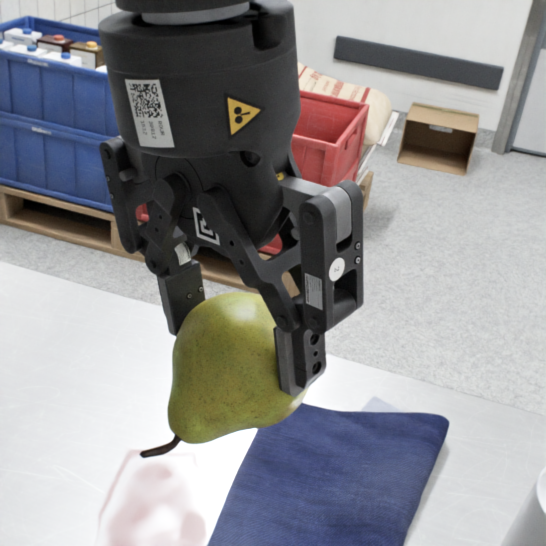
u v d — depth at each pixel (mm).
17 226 2496
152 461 529
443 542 497
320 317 299
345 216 284
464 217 2951
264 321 349
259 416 351
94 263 2370
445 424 567
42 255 2376
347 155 2230
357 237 295
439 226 2859
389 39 3489
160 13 274
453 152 3528
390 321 2275
